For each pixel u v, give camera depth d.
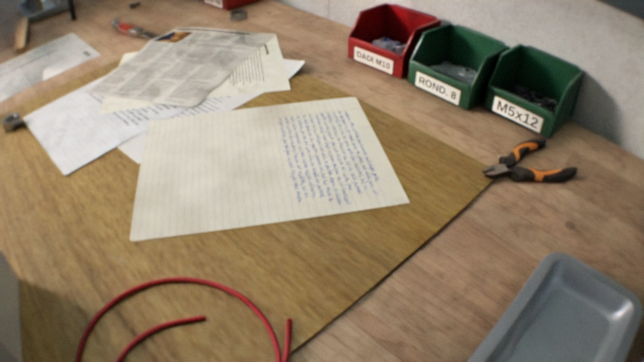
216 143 0.545
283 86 0.650
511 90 0.640
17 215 0.445
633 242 0.422
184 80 0.665
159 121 0.582
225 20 0.877
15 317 0.333
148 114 0.598
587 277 0.364
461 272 0.402
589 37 0.543
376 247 0.422
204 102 0.619
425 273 0.402
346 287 0.388
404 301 0.379
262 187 0.484
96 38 0.847
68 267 0.393
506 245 0.425
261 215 0.452
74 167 0.509
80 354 0.321
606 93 0.561
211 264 0.405
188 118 0.587
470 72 0.665
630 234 0.431
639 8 0.456
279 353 0.333
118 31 0.867
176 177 0.496
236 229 0.438
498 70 0.594
